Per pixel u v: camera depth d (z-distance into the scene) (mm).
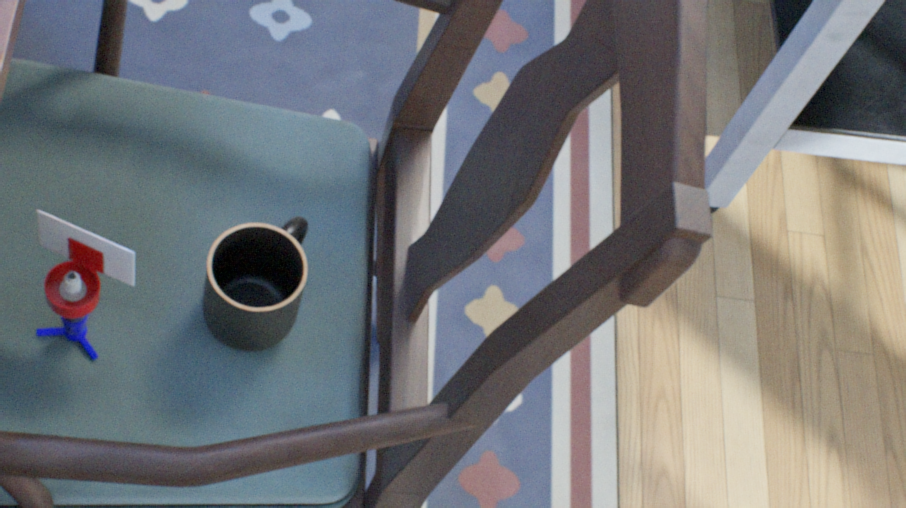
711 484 1808
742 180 1926
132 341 1231
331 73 1979
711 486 1807
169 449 997
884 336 1970
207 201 1311
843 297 1987
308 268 1300
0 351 1202
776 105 1767
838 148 1856
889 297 2003
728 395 1874
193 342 1242
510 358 942
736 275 1967
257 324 1184
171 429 1201
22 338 1211
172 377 1223
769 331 1935
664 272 808
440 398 1063
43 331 1213
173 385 1220
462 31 1228
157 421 1202
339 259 1311
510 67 2049
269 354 1252
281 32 1994
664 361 1878
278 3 2017
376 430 1024
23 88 1327
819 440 1871
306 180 1344
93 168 1302
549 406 1806
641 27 881
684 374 1875
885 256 2036
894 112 1853
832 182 2079
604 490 1767
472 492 1730
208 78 1933
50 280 1153
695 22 842
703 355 1895
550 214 1944
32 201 1274
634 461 1801
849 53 1886
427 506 1709
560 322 892
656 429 1829
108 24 1322
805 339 1941
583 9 986
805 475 1842
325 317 1280
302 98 1949
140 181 1306
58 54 1901
